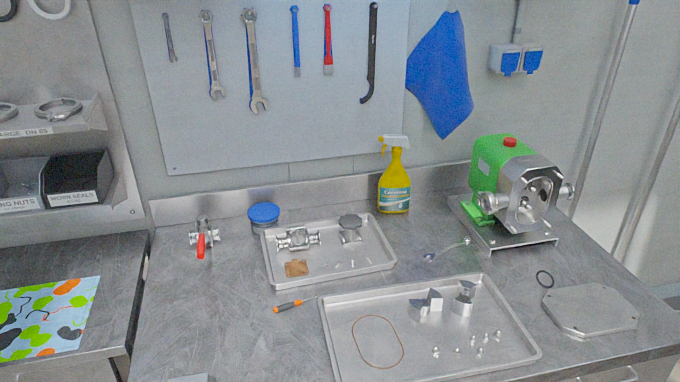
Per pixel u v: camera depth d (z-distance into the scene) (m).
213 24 1.222
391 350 1.055
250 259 1.336
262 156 1.444
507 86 1.533
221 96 1.322
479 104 1.543
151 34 1.200
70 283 1.253
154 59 1.232
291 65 1.323
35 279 1.269
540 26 1.452
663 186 1.948
